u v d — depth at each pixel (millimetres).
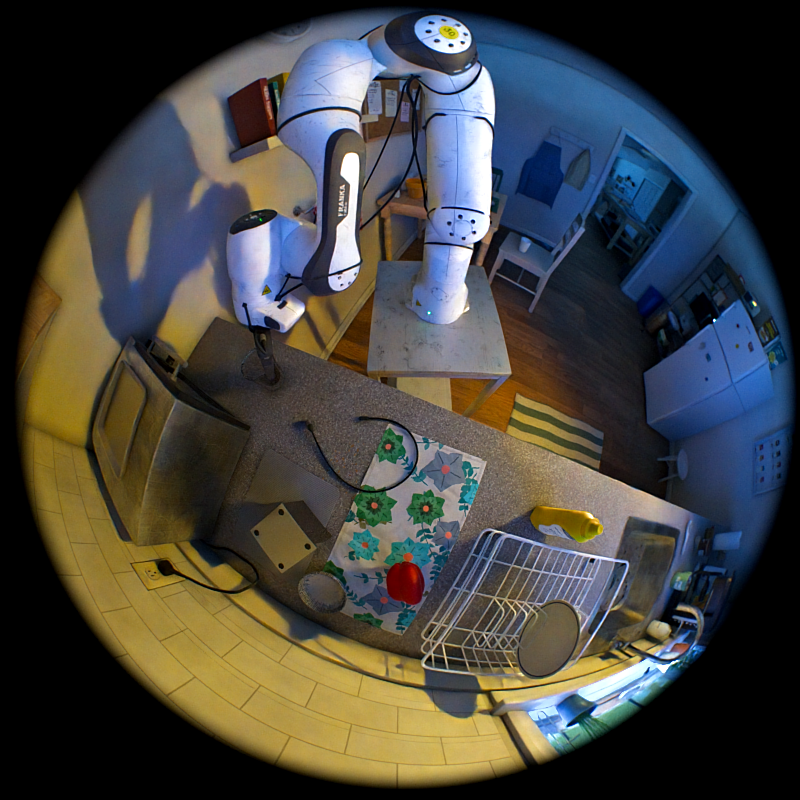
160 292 364
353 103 109
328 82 66
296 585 368
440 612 359
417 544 420
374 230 1384
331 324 1486
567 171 1233
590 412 1480
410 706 144
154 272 312
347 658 250
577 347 1688
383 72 78
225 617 205
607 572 355
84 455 160
